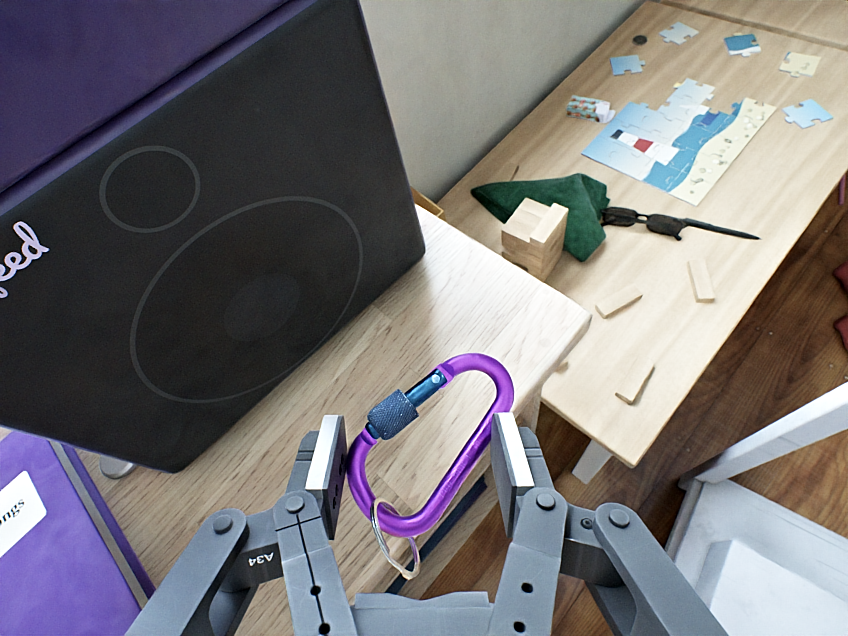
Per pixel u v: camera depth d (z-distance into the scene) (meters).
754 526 0.867
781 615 0.724
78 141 0.207
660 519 1.026
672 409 0.698
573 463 1.113
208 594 0.111
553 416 1.174
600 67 1.075
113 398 0.296
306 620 0.099
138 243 0.247
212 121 0.235
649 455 1.091
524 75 1.010
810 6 1.046
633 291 0.783
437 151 0.933
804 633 0.710
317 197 0.314
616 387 0.728
